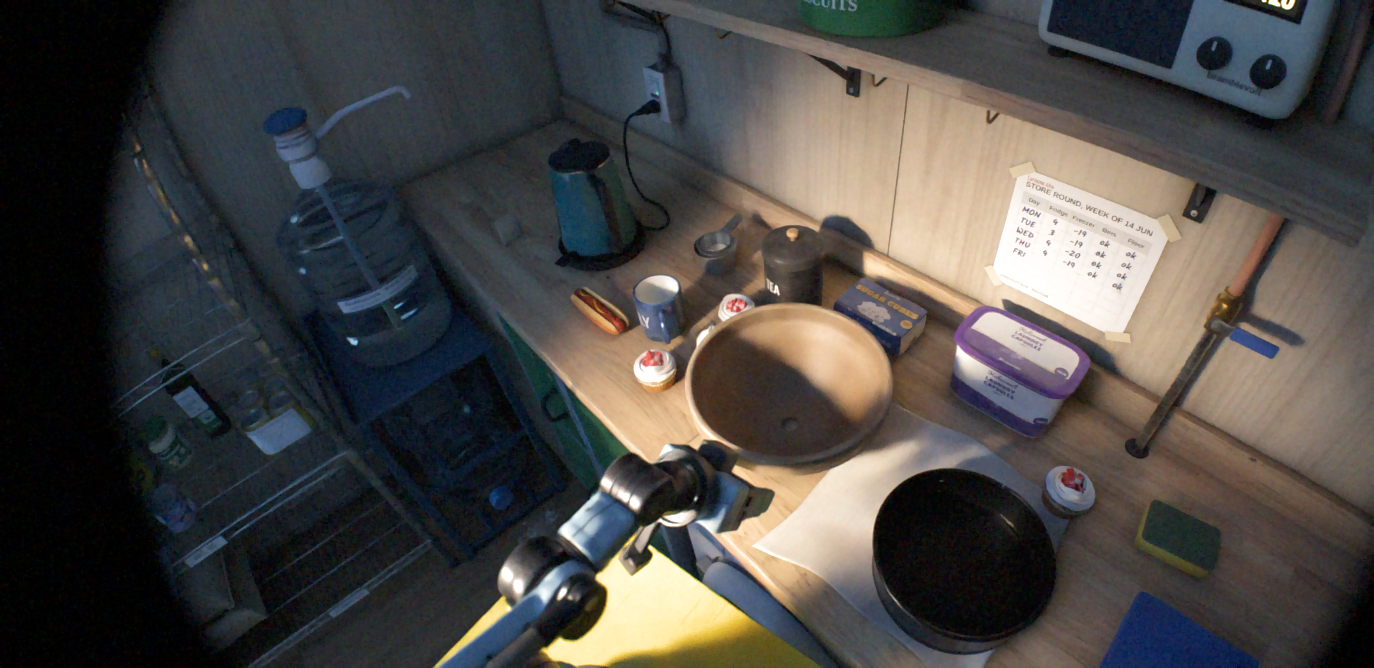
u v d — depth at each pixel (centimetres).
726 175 131.2
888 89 89.1
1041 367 79.9
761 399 90.6
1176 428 79.1
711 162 133.6
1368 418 59.6
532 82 162.5
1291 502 70.2
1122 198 71.5
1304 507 68.9
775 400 90.7
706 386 83.5
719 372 86.8
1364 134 47.3
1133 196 70.3
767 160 118.7
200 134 109.1
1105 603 66.2
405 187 147.5
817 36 66.1
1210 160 43.2
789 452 83.6
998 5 70.5
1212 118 48.8
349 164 136.4
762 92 109.6
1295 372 64.7
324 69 123.0
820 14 65.8
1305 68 41.8
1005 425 86.4
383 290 120.6
